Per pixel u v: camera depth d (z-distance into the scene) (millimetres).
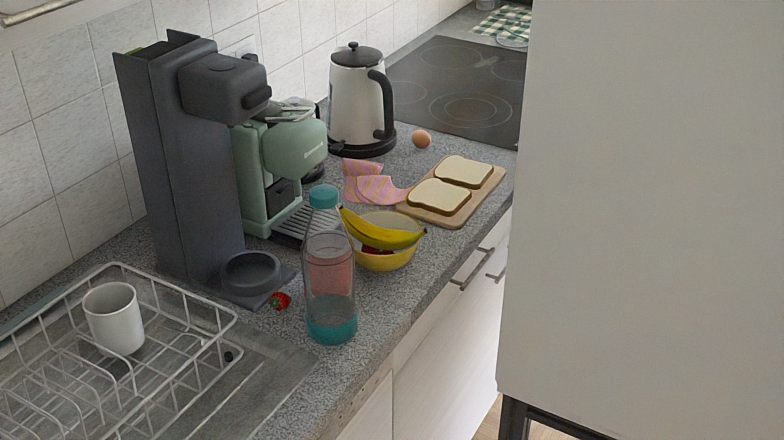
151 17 1414
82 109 1336
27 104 1237
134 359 1197
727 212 1022
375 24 2133
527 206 1185
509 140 1797
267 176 1409
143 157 1238
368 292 1341
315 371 1183
